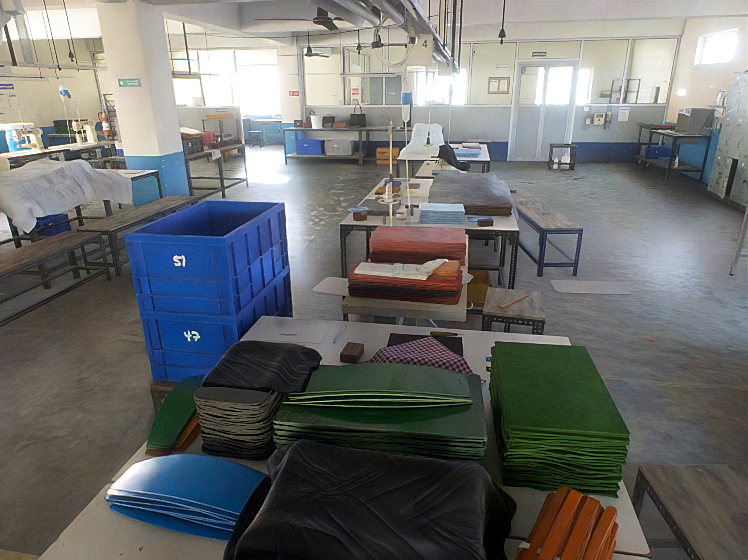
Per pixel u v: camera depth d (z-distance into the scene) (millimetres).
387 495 956
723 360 3140
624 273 4614
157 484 1097
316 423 1171
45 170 4670
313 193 8315
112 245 4574
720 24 8598
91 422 2621
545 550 886
